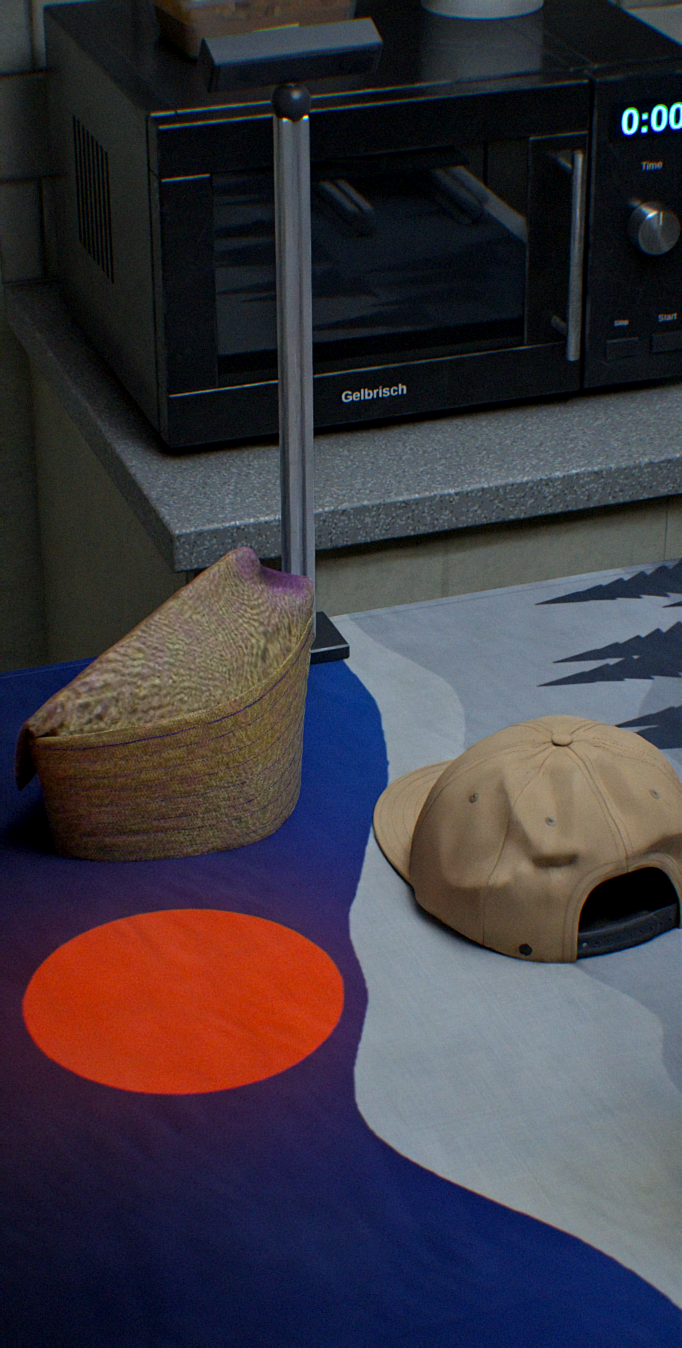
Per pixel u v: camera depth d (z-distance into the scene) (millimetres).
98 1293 1458
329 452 2364
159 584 2388
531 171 2332
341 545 2285
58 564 2792
